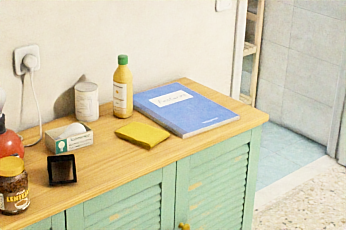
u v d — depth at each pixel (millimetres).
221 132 2021
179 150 1909
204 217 2127
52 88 2032
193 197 2059
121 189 1798
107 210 1801
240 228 2314
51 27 1949
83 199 1692
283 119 3908
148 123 2059
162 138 1944
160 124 2050
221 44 2520
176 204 1994
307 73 3673
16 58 1890
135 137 1932
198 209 2097
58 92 2053
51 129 1898
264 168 3475
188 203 2043
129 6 2130
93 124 2040
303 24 3598
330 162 3557
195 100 2195
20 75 1933
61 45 1997
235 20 2527
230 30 2527
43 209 1616
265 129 3887
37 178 1744
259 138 2181
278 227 3000
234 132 2050
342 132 3517
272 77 3880
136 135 1941
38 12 1899
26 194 1587
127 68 2030
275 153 3630
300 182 3360
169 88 2277
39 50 1948
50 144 1871
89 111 2040
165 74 2362
